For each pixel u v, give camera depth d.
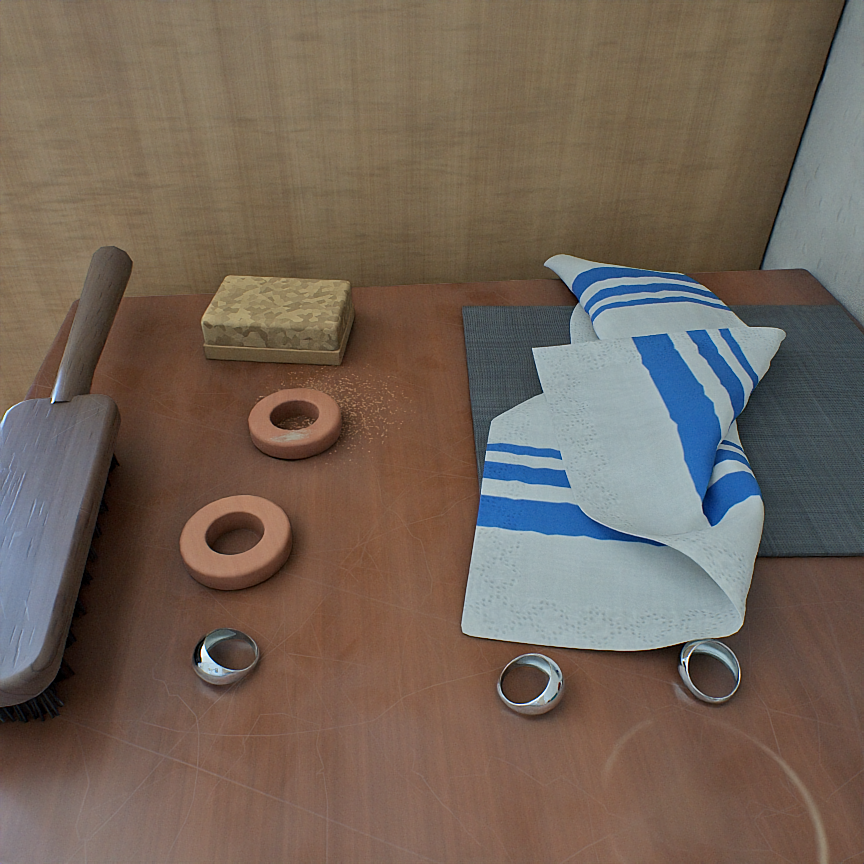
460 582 0.284
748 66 0.445
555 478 0.321
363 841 0.213
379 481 0.325
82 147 0.437
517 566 0.285
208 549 0.282
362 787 0.225
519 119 0.452
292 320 0.378
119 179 0.451
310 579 0.284
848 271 0.441
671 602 0.273
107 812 0.219
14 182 0.446
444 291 0.449
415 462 0.334
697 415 0.320
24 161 0.439
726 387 0.334
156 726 0.239
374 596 0.279
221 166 0.452
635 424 0.333
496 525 0.301
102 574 0.285
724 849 0.213
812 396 0.369
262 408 0.347
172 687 0.250
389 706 0.245
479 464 0.330
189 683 0.251
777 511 0.310
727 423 0.319
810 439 0.344
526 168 0.471
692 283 0.442
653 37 0.429
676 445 0.313
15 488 0.275
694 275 0.466
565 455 0.329
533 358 0.392
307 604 0.276
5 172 0.442
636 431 0.330
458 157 0.463
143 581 0.283
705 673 0.255
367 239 0.491
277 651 0.260
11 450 0.291
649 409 0.336
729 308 0.432
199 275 0.496
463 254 0.505
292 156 0.452
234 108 0.432
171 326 0.418
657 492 0.308
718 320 0.408
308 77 0.425
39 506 0.268
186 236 0.478
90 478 0.280
